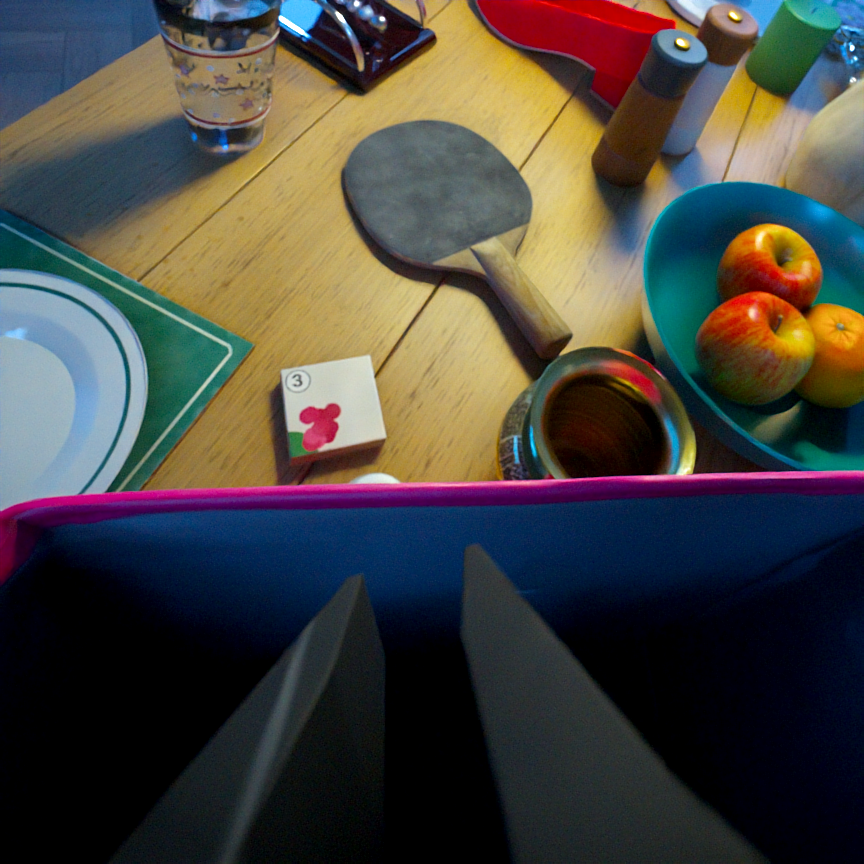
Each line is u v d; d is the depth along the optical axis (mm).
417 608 282
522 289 541
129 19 1733
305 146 619
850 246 602
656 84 595
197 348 474
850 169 652
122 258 509
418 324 532
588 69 794
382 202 586
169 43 502
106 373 435
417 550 216
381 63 692
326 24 710
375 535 204
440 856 338
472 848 342
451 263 558
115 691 255
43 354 441
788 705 292
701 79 664
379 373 499
